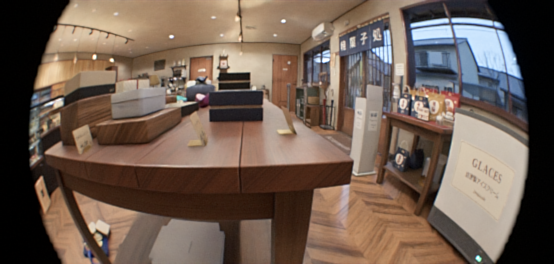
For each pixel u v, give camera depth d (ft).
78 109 0.632
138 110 0.887
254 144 0.892
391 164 5.347
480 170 1.605
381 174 5.360
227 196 0.849
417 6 4.056
